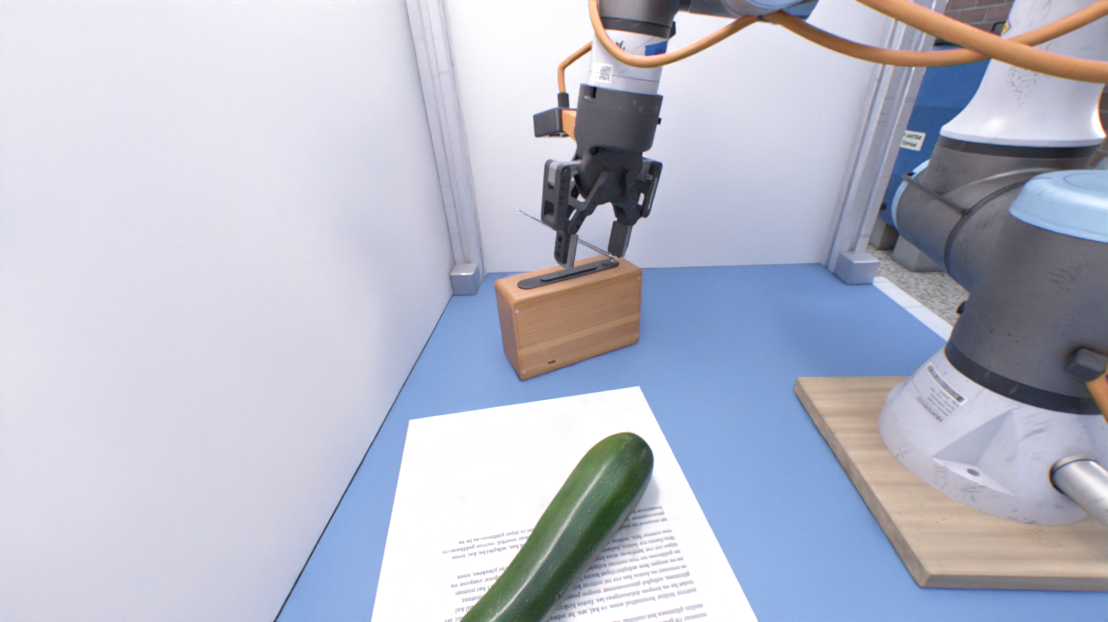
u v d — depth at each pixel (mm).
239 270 260
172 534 214
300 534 309
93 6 185
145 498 202
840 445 359
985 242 289
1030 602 266
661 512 332
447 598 287
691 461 373
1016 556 272
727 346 514
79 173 178
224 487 246
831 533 311
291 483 301
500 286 460
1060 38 280
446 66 546
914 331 518
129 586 194
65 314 172
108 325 188
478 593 289
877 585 280
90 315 181
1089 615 259
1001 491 287
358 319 393
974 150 321
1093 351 245
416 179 536
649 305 608
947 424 306
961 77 1976
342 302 368
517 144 627
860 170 586
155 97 211
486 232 698
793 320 554
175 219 220
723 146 614
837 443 363
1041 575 263
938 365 322
